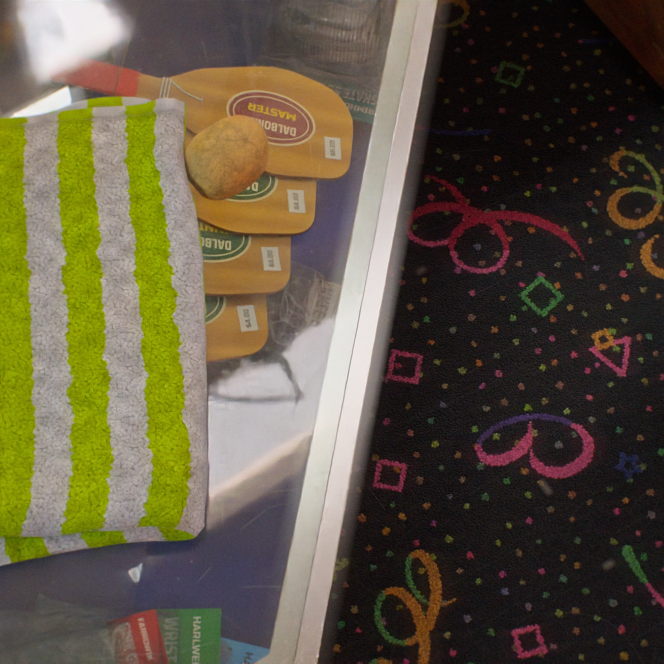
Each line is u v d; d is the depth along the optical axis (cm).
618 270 194.1
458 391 186.5
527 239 195.3
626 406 186.6
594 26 208.9
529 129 201.9
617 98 204.4
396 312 190.4
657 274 194.1
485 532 179.5
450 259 193.6
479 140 200.8
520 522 180.2
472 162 199.5
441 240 194.7
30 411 77.5
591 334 190.3
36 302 80.0
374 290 84.7
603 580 177.8
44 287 80.4
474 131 201.4
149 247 82.2
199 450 78.1
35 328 79.4
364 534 178.8
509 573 177.6
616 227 196.5
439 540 178.9
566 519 180.5
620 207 197.7
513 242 195.0
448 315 190.5
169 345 79.9
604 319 191.2
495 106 203.1
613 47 207.7
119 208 82.7
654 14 191.6
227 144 82.6
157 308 80.7
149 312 80.5
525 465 183.0
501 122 202.1
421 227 195.3
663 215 197.5
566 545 179.3
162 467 76.3
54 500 75.0
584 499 181.6
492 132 201.4
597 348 189.6
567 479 182.6
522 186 198.3
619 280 193.5
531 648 174.2
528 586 177.1
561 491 181.9
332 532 79.1
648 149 201.4
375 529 179.1
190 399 79.0
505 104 203.2
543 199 197.7
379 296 84.6
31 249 81.2
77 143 84.0
